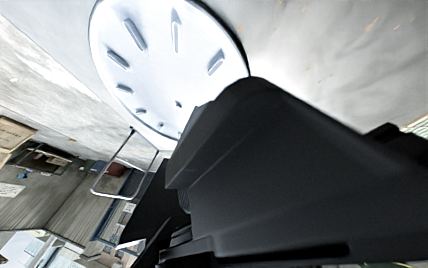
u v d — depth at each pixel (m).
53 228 3.407
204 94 0.135
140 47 0.100
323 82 0.105
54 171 3.644
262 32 0.084
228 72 0.110
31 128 2.322
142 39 0.099
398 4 0.065
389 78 0.094
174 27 0.084
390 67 0.088
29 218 3.259
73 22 0.099
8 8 0.099
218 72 0.111
